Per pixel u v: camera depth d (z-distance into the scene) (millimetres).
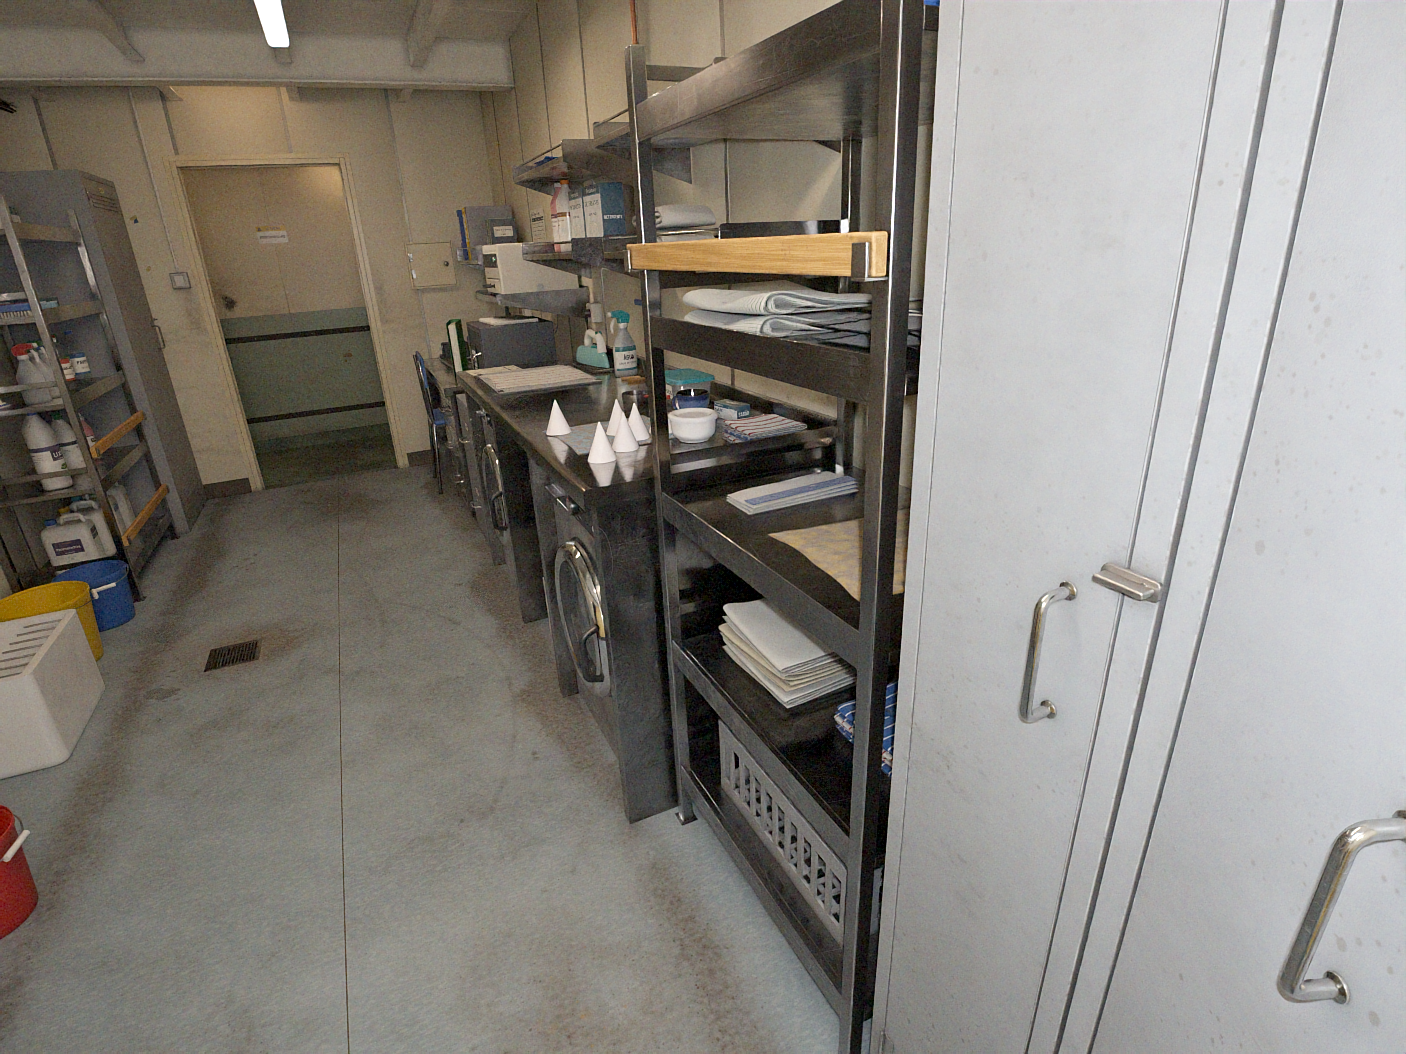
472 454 3548
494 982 1461
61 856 1810
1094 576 597
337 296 5600
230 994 1449
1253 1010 499
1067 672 671
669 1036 1345
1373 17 373
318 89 4197
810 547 1272
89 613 2694
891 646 958
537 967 1490
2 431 3204
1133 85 509
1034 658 656
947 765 861
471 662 2631
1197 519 532
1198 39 464
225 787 2044
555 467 1696
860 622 934
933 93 1004
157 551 3802
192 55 3198
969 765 825
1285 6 416
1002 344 665
